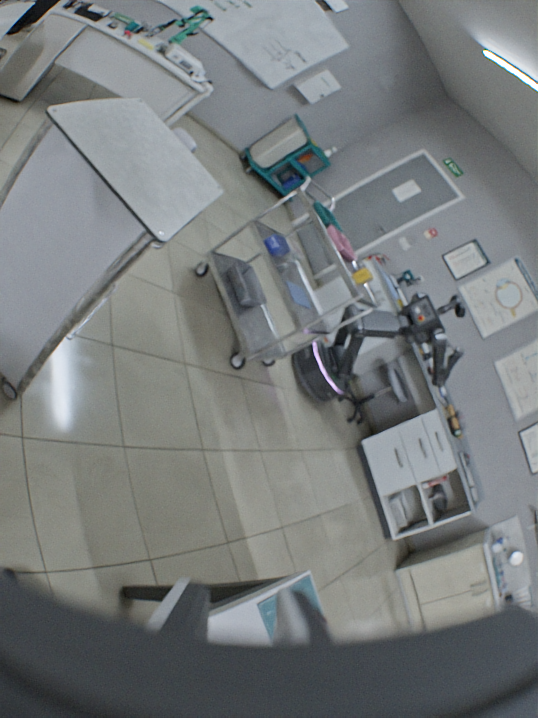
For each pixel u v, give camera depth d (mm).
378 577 2605
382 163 4293
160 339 1813
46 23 681
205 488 1636
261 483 1996
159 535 1297
